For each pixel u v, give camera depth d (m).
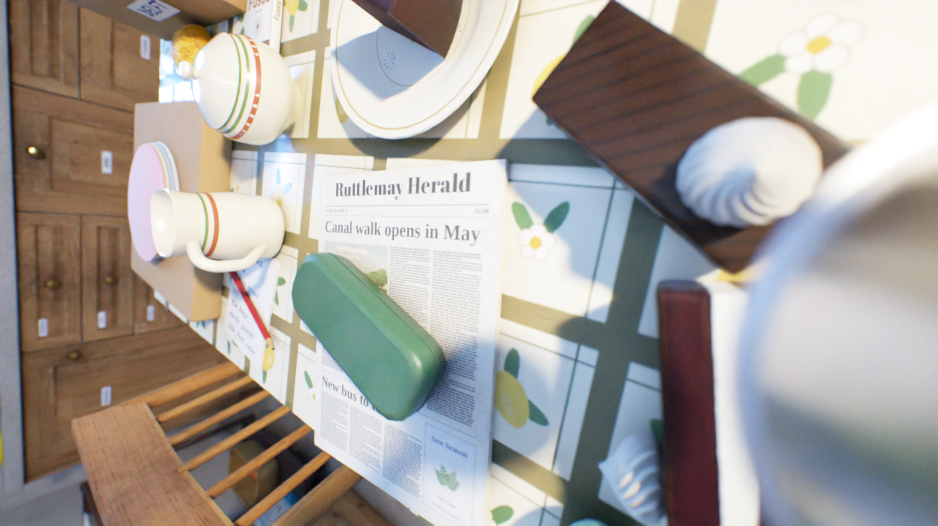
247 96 0.289
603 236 0.186
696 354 0.120
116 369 1.334
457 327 0.234
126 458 0.423
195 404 0.536
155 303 1.395
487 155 0.225
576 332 0.196
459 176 0.229
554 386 0.202
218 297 0.464
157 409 1.480
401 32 0.238
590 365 0.192
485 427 0.224
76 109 1.111
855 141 0.132
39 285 1.127
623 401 0.181
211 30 0.459
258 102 0.295
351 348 0.242
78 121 1.120
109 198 1.218
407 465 0.266
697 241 0.128
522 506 0.217
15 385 1.098
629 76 0.138
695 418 0.121
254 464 0.428
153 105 0.503
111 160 1.203
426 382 0.211
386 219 0.271
